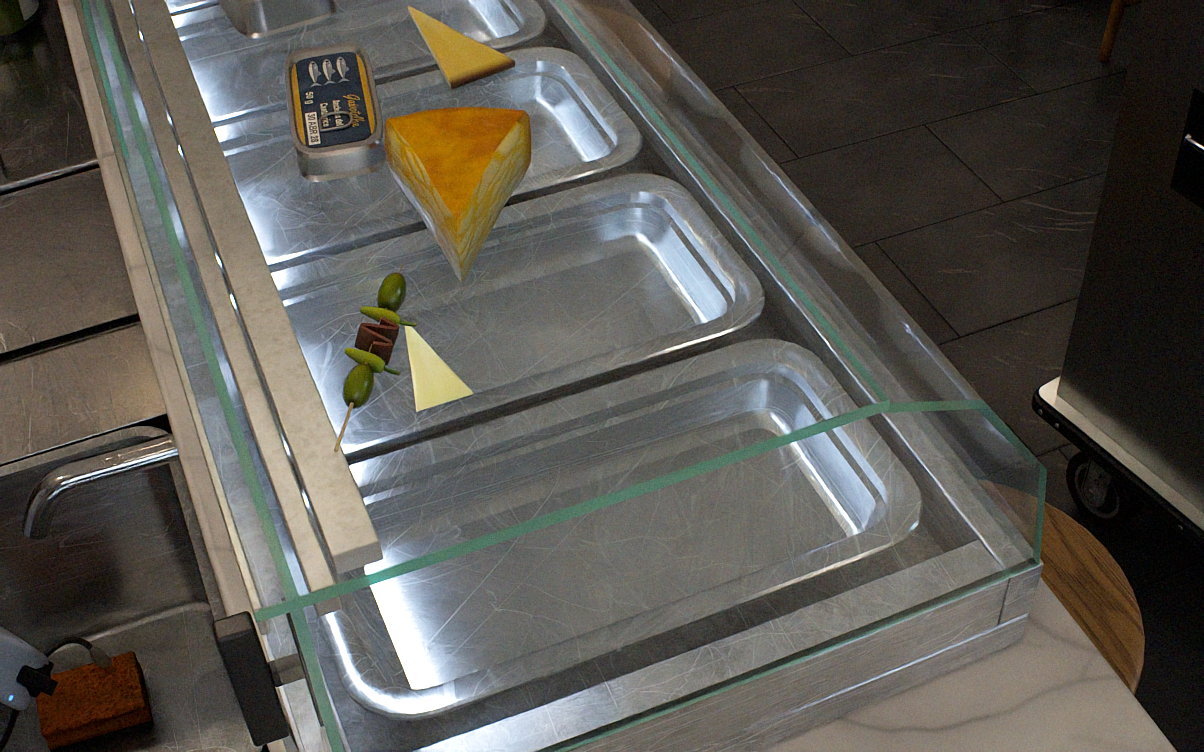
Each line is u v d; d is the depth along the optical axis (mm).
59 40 1730
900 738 773
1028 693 790
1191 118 1762
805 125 3126
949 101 3182
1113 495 2255
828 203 2926
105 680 1288
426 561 568
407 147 701
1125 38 3370
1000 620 784
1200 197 1809
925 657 776
